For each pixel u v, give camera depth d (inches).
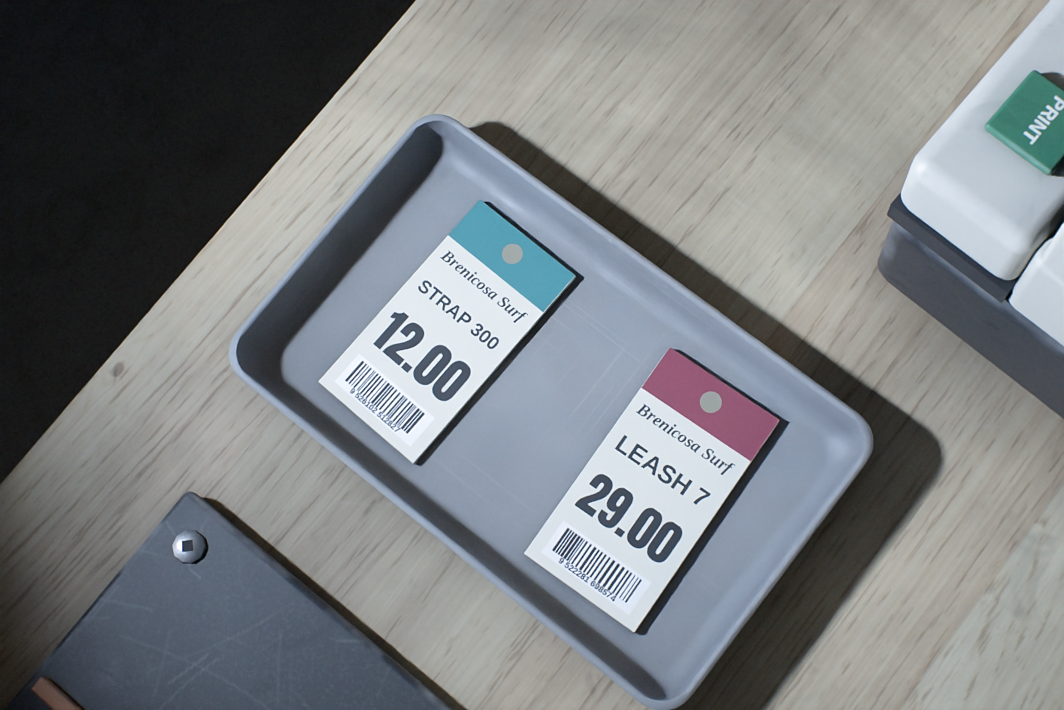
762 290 22.76
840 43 23.67
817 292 22.68
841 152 23.21
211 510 22.14
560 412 22.42
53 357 61.30
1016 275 19.22
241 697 21.38
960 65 23.41
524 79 23.94
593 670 21.55
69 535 22.67
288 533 22.41
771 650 21.42
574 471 22.18
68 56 64.70
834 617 21.47
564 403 22.45
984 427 21.97
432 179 23.52
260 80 63.68
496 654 21.72
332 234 22.82
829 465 21.87
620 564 21.64
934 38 23.56
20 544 22.70
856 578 21.58
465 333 22.69
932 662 21.20
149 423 23.01
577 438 22.30
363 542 22.28
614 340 22.63
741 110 23.52
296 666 21.43
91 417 23.11
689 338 22.52
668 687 21.18
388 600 22.04
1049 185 18.50
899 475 21.90
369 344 22.77
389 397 22.54
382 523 22.33
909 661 21.23
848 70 23.54
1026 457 21.81
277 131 63.03
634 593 21.52
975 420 22.01
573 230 22.89
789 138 23.34
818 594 21.56
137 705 21.47
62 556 22.60
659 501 21.82
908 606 21.42
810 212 23.01
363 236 23.31
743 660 21.42
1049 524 21.55
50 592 22.47
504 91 23.92
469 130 22.96
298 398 22.74
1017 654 21.14
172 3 64.94
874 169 23.10
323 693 21.31
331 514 22.43
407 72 24.14
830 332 22.51
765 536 21.71
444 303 22.84
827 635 21.41
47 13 65.31
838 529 21.77
